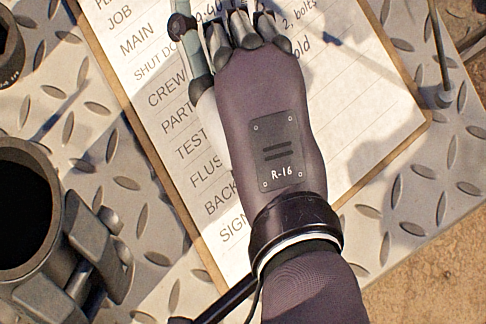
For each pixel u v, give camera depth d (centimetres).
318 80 89.5
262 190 68.6
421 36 91.1
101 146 88.2
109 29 89.8
